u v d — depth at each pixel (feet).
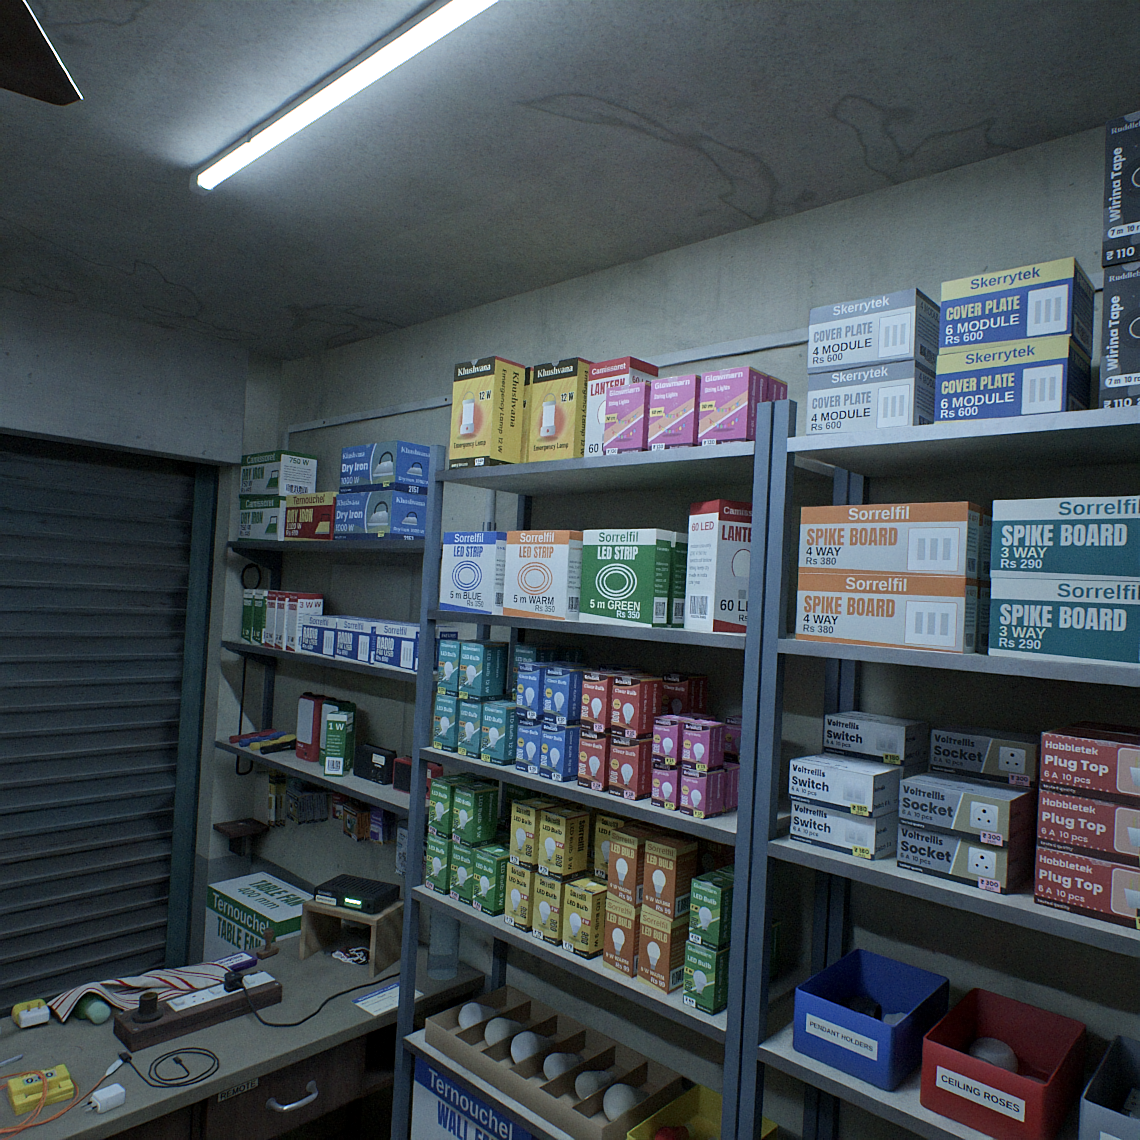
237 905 8.206
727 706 5.408
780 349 5.288
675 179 4.917
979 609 3.748
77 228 6.075
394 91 4.183
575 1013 6.131
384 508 7.090
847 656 3.851
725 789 4.579
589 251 6.022
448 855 5.825
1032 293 3.481
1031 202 4.338
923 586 3.709
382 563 8.077
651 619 4.732
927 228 4.699
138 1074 5.159
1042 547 3.401
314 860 8.609
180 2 3.600
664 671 5.760
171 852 9.283
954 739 3.968
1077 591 3.309
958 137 4.313
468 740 5.733
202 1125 5.326
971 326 3.640
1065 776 3.336
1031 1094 3.322
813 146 4.479
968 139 4.326
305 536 7.979
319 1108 5.776
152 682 9.143
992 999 4.086
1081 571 3.302
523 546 5.447
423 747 5.979
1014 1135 3.354
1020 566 3.453
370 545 7.067
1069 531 3.338
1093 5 3.323
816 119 4.228
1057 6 3.341
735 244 5.557
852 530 3.964
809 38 3.622
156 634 9.144
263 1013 5.987
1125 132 3.276
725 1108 4.153
